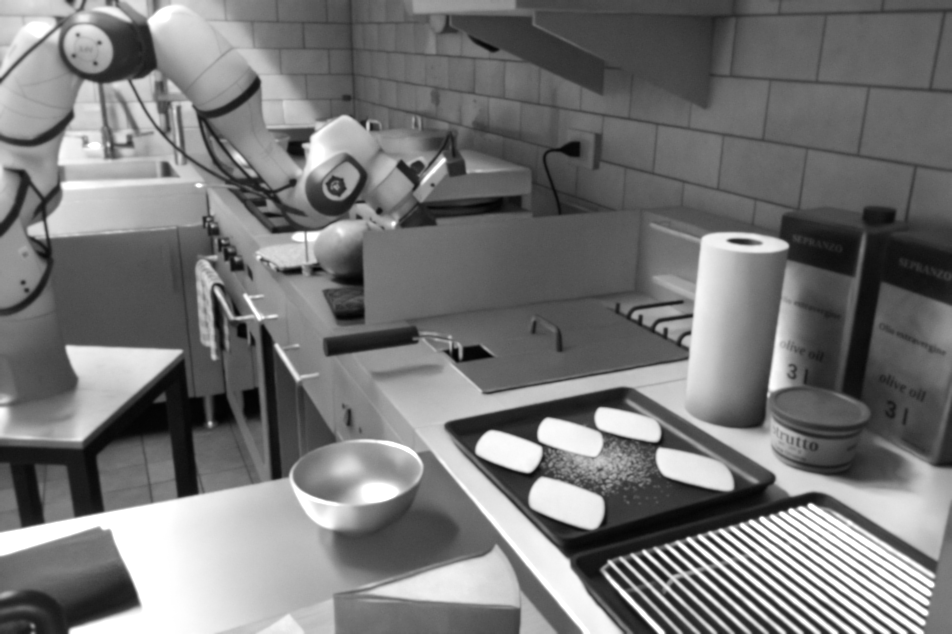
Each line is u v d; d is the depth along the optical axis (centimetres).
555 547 80.3
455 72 255.4
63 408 141.0
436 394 114.0
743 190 147.7
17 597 37.3
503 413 104.4
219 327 263.1
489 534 82.2
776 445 97.1
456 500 88.1
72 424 135.3
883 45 118.6
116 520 83.7
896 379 99.9
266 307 193.9
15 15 298.0
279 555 78.4
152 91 323.2
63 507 252.7
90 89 314.3
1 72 128.8
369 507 76.2
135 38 124.4
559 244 151.7
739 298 100.1
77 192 258.2
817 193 132.6
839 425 91.3
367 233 135.9
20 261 137.5
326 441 202.4
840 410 95.5
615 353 128.3
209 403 302.0
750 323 100.9
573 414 108.2
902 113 117.1
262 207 251.4
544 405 106.9
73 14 127.6
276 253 175.8
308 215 140.8
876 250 102.2
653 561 74.8
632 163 177.1
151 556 78.1
